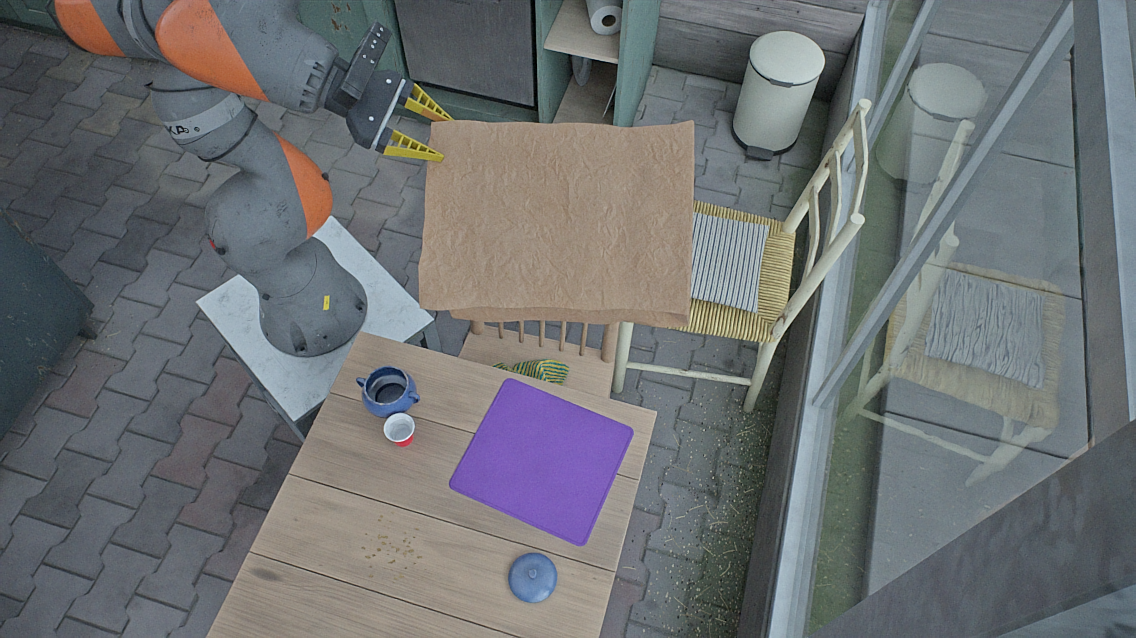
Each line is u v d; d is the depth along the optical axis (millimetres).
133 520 2220
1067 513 534
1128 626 505
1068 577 513
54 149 2919
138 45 1136
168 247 2701
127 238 2718
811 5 2779
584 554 1448
